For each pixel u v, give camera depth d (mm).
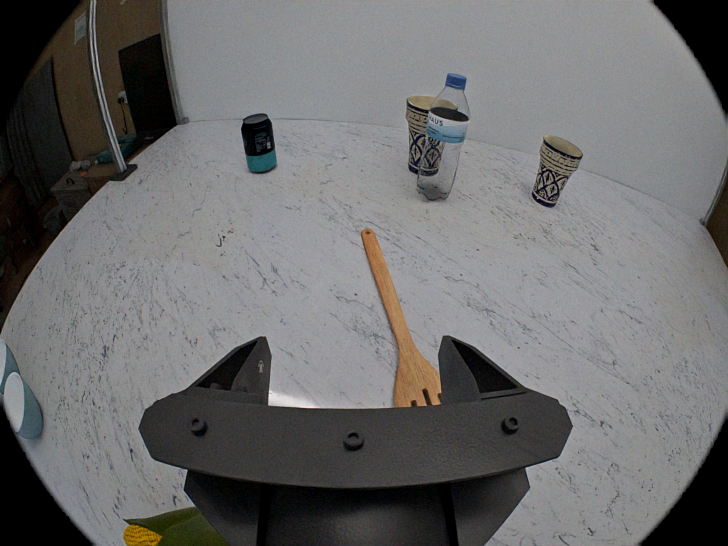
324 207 488
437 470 57
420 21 514
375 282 389
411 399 275
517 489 75
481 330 345
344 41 578
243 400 75
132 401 259
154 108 1005
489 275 402
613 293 383
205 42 597
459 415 69
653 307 363
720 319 328
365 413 70
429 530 61
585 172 648
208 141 673
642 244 470
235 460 57
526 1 413
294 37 582
